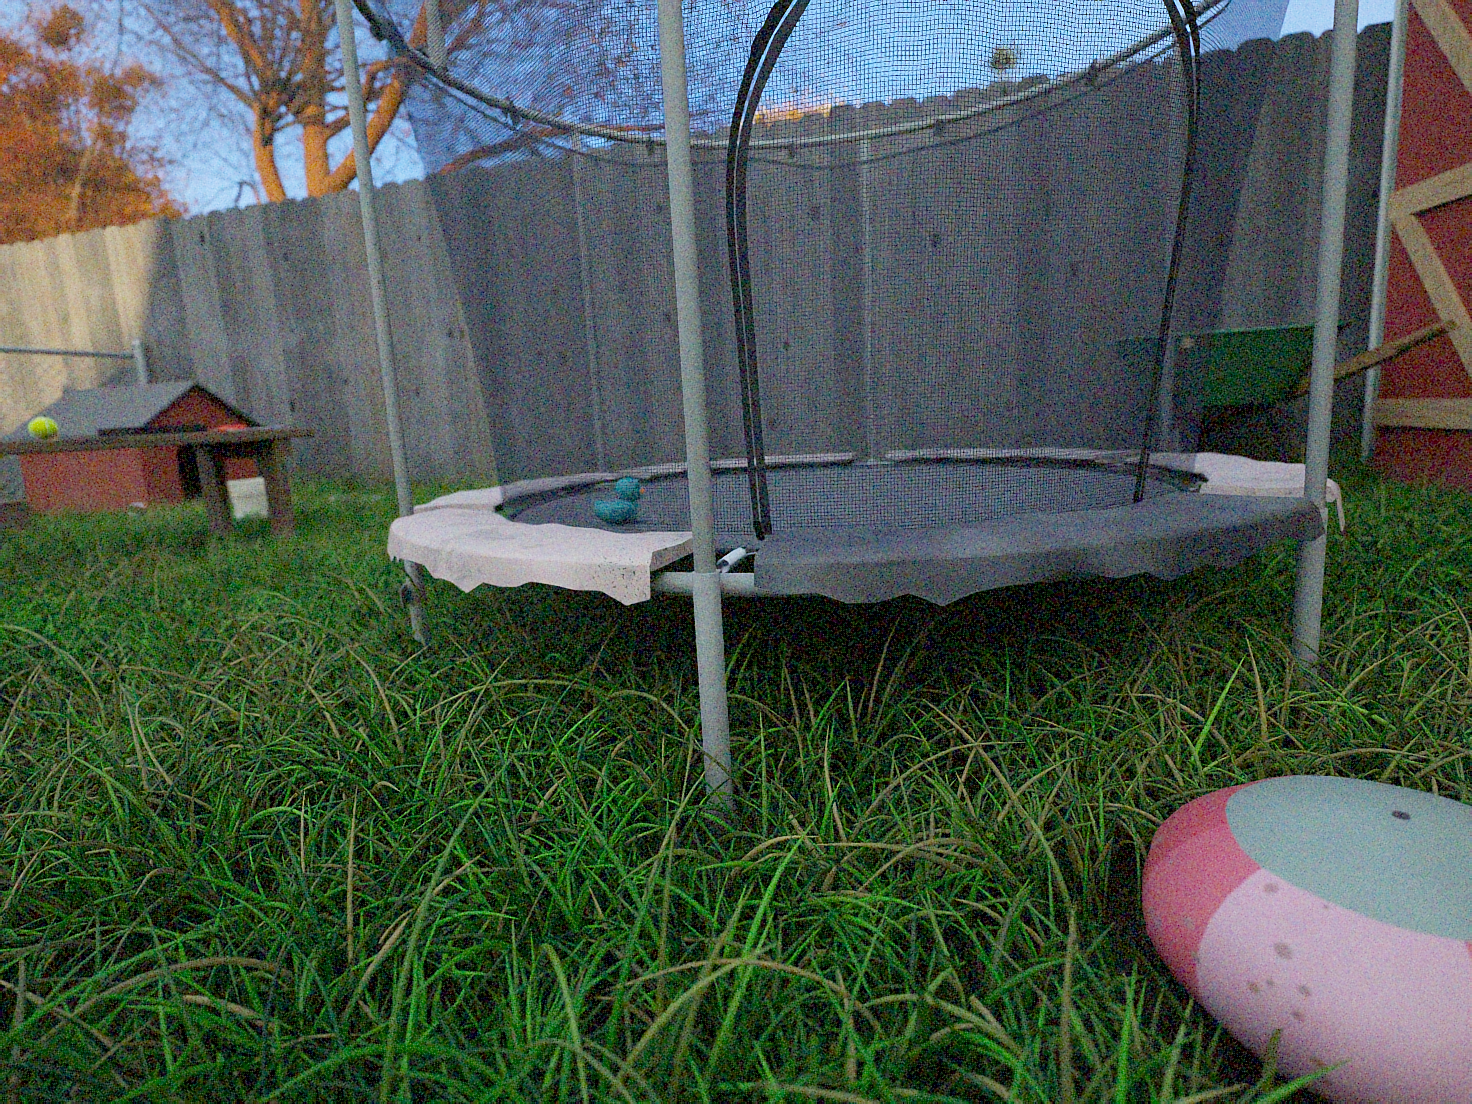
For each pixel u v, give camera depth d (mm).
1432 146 2524
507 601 1732
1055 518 858
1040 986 510
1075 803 718
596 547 843
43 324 5388
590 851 640
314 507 3432
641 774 721
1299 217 3315
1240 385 2665
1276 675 985
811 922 579
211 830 724
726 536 1079
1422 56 2555
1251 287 3406
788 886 662
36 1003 499
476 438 4600
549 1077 444
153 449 4184
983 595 1459
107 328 5236
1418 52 2572
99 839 747
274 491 2876
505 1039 543
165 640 1406
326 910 640
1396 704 866
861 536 821
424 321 4563
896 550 736
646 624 1251
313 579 1987
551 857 680
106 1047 464
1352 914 433
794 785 795
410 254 4513
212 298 4954
